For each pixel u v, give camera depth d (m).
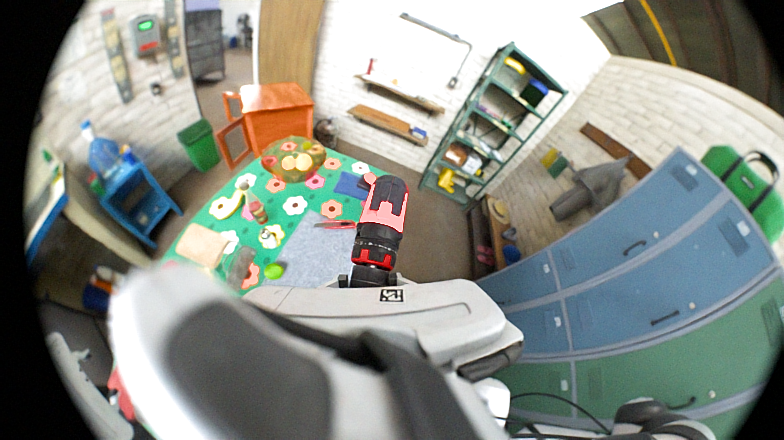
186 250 0.254
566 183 1.148
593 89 0.917
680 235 0.175
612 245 0.449
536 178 1.538
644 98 0.446
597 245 0.520
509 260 1.277
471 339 0.077
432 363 0.071
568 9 0.541
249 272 0.348
